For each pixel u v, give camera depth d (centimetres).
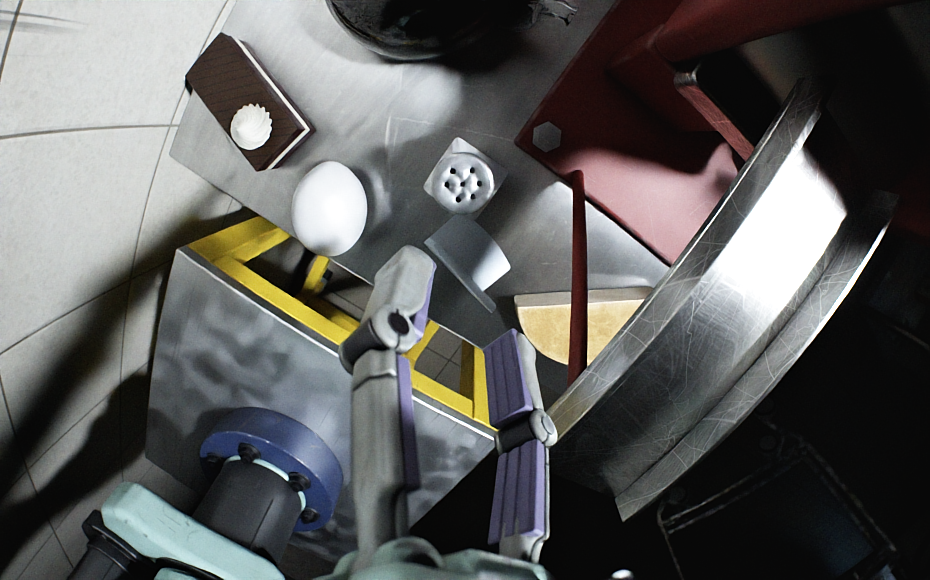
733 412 15.7
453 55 28.0
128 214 29.8
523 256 34.5
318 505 36.2
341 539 45.8
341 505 42.6
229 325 33.1
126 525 19.5
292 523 32.6
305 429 37.1
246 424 33.9
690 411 17.0
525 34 27.3
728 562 199.5
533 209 32.9
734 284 14.5
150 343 46.6
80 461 34.6
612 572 190.6
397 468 6.1
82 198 22.2
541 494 8.7
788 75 12.8
